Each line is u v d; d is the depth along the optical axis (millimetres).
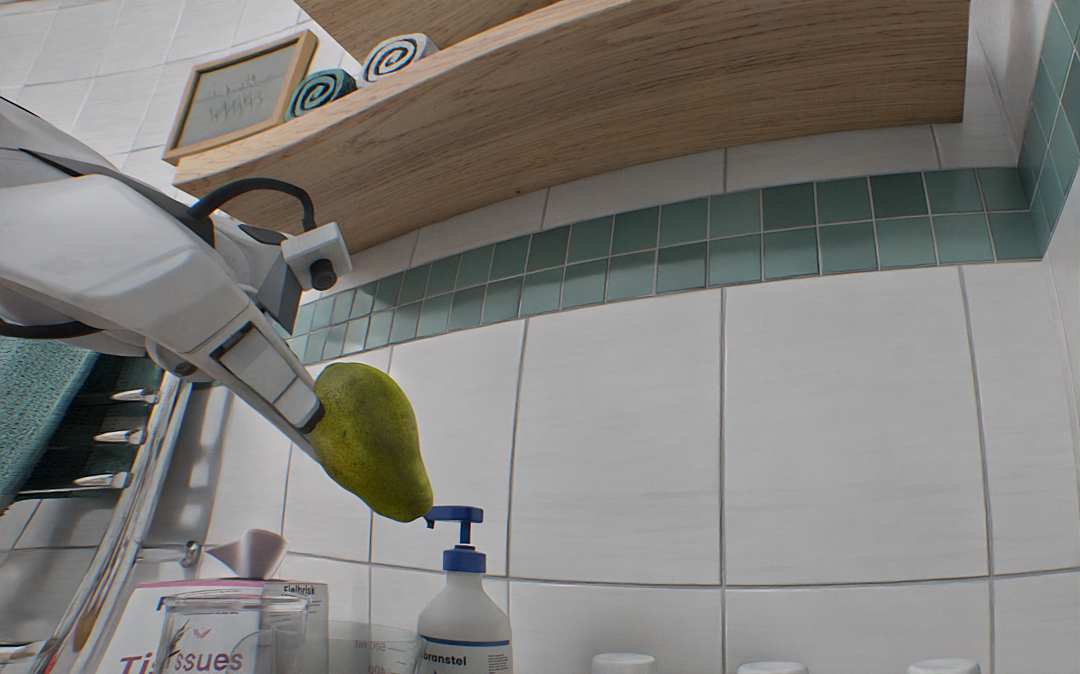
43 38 1140
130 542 557
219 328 180
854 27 383
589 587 465
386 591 516
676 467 472
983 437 424
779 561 436
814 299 479
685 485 467
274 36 937
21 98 1089
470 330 561
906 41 393
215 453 654
